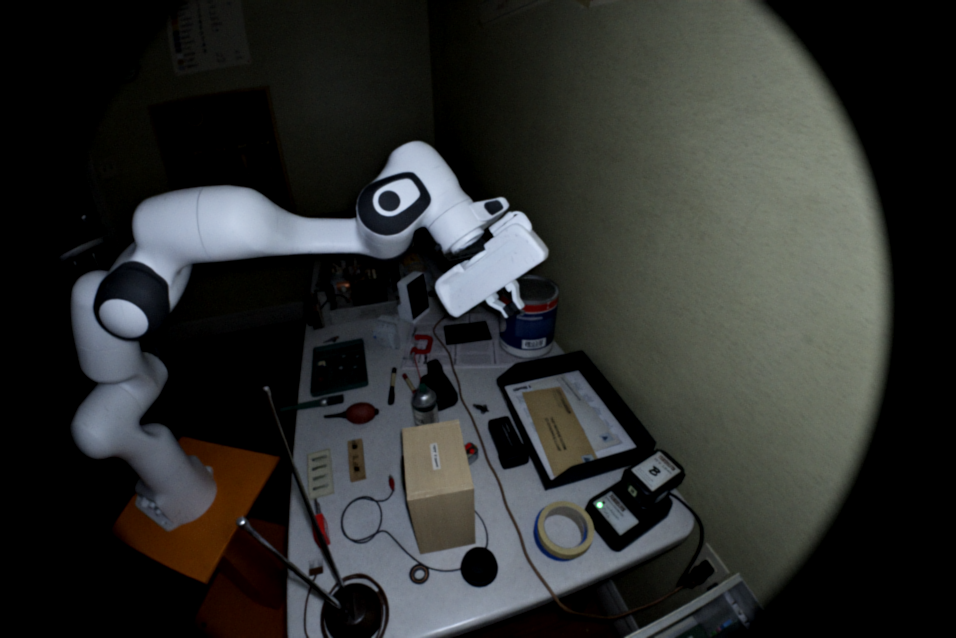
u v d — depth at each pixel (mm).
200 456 927
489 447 816
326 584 576
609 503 647
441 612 542
